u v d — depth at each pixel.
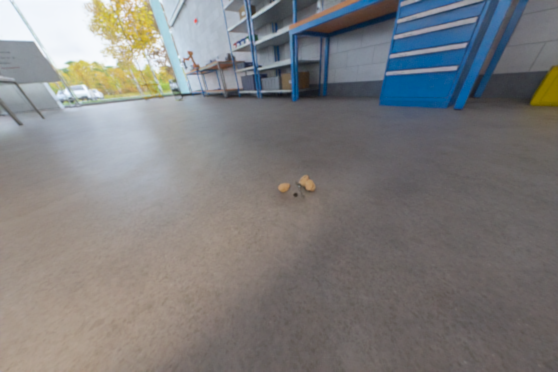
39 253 0.393
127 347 0.234
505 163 0.571
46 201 0.597
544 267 0.280
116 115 3.018
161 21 9.496
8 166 0.976
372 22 2.058
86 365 0.222
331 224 0.398
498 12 1.000
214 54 5.892
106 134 1.570
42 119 3.532
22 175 0.834
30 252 0.398
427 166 0.595
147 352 0.228
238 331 0.240
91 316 0.271
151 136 1.349
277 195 0.517
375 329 0.230
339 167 0.641
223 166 0.735
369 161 0.664
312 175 0.605
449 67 1.241
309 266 0.314
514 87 1.489
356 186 0.524
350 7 1.572
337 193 0.501
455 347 0.209
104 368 0.218
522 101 1.370
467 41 1.156
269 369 0.206
